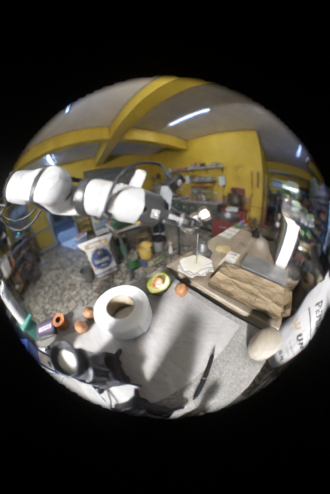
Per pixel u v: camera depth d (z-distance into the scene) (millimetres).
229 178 2460
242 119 925
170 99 755
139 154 3916
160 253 2216
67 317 248
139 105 688
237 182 2342
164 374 139
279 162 2312
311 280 437
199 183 3255
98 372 78
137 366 156
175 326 253
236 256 503
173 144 2557
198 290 391
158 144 2419
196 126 1768
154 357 179
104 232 3537
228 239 680
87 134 1197
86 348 173
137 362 165
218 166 2349
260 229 821
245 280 330
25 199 75
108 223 1621
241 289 300
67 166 2413
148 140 2102
